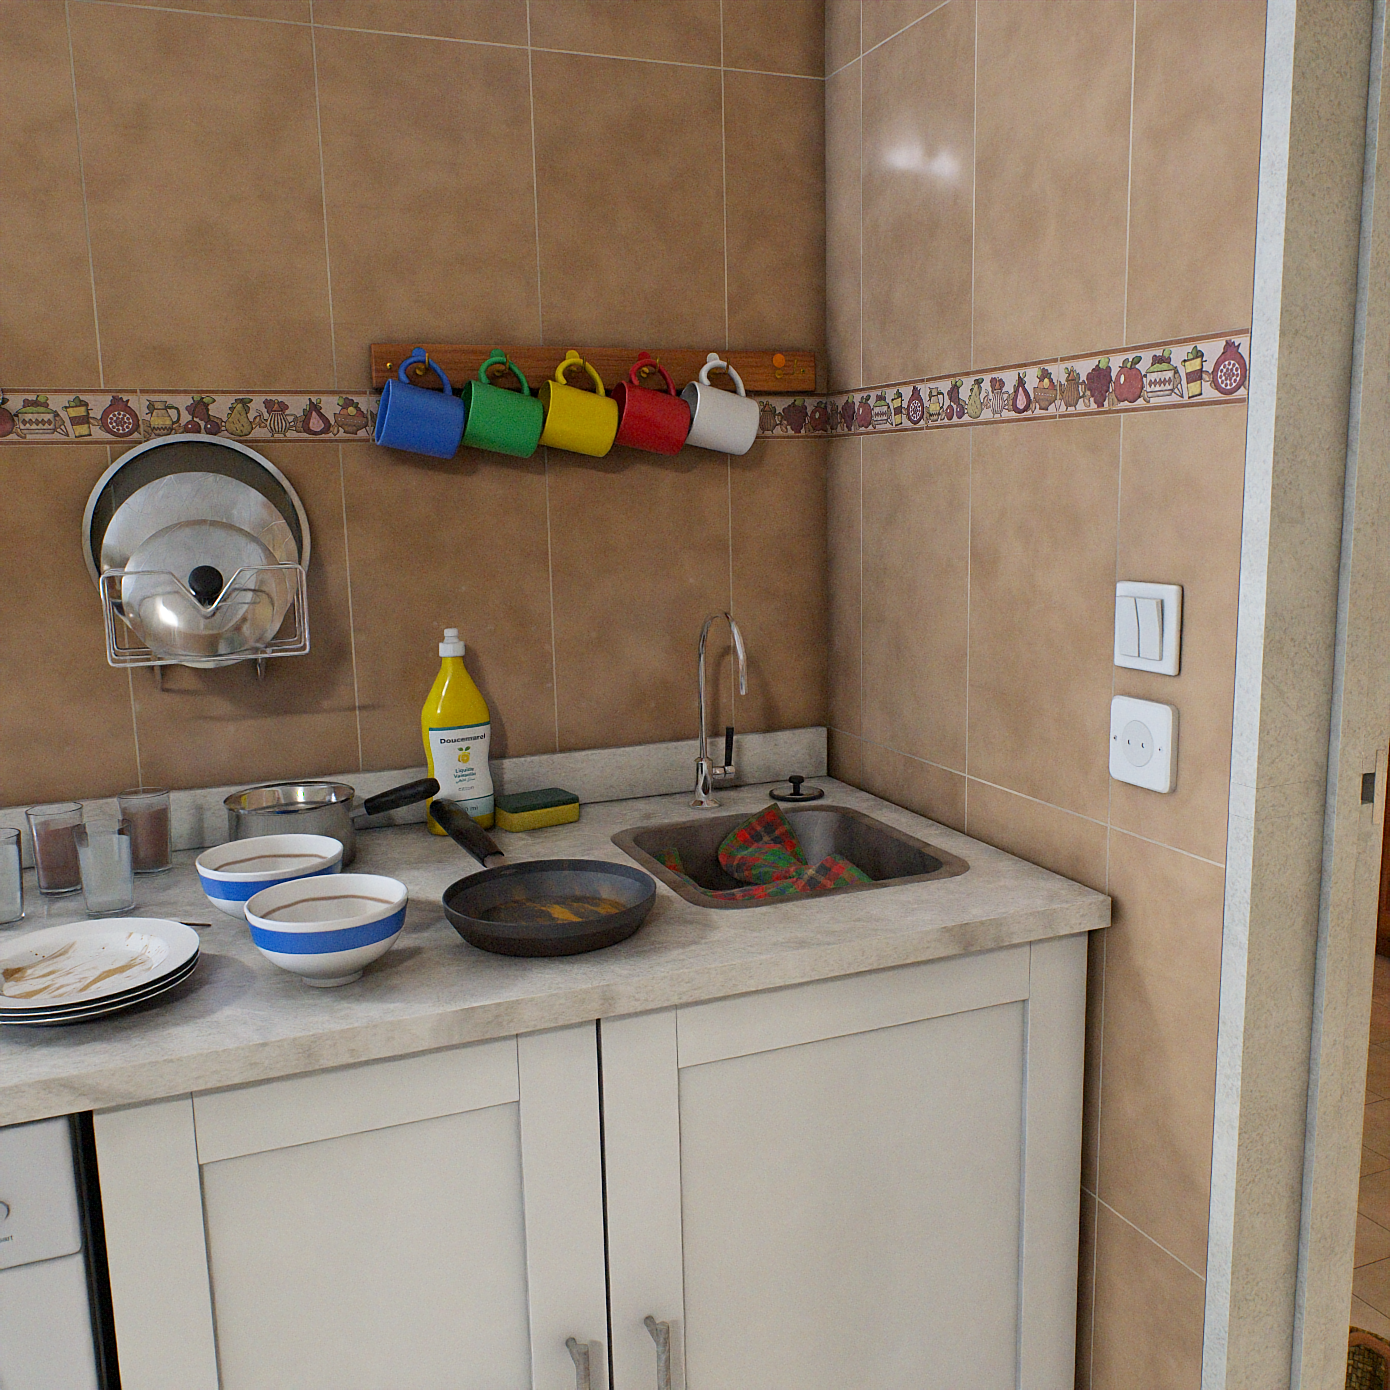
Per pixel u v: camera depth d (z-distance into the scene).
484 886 1.274
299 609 1.400
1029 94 1.300
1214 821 1.145
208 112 1.420
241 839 1.384
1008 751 1.425
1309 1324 1.203
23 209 1.368
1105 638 1.260
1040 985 1.289
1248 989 1.128
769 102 1.659
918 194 1.501
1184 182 1.116
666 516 1.688
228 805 1.423
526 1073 1.095
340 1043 1.000
